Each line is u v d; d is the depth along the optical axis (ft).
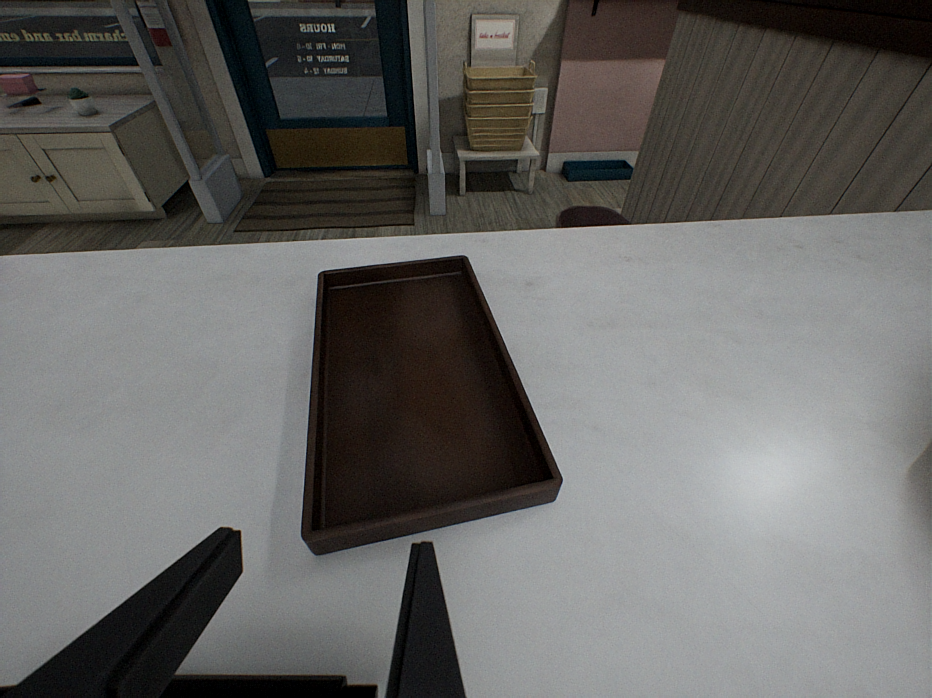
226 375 0.784
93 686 0.179
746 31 3.138
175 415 0.715
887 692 0.453
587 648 0.479
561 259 1.101
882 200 2.278
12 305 0.933
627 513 0.597
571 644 0.482
